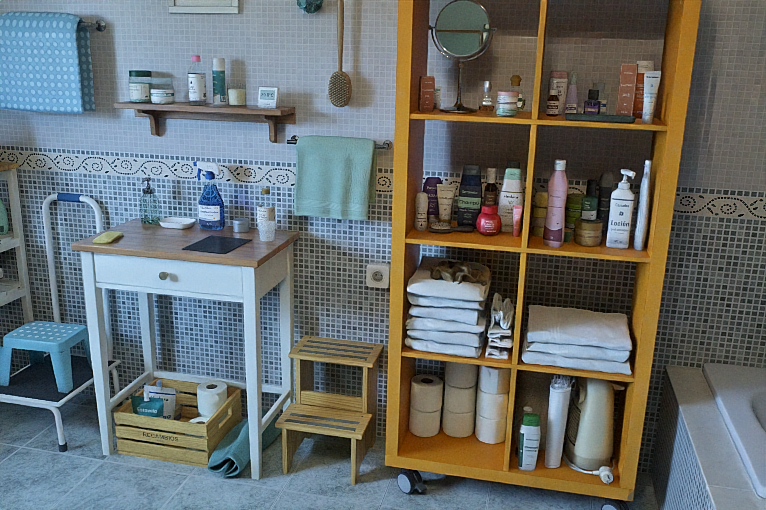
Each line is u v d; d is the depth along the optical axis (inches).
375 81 96.01
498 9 90.22
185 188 106.35
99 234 98.61
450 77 93.72
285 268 101.78
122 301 114.01
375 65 95.45
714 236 91.65
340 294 105.32
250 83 99.90
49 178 111.06
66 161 109.60
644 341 83.08
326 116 98.75
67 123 107.85
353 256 103.30
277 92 95.86
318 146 96.44
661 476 93.84
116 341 116.29
